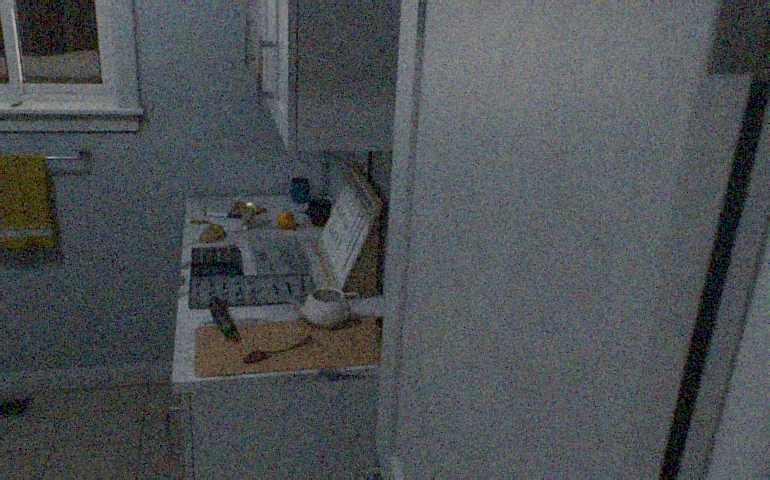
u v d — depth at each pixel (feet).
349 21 4.922
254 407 5.842
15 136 9.188
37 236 9.464
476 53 2.739
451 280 3.127
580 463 1.881
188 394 5.673
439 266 3.311
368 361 6.013
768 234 1.395
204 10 9.139
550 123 2.104
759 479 1.421
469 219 2.865
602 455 1.765
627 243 1.630
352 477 4.534
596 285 1.777
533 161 2.231
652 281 1.534
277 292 7.146
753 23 1.342
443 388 3.288
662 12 1.478
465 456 2.981
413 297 3.825
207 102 9.556
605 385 1.743
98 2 9.270
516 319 2.396
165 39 9.162
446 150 3.161
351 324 6.610
